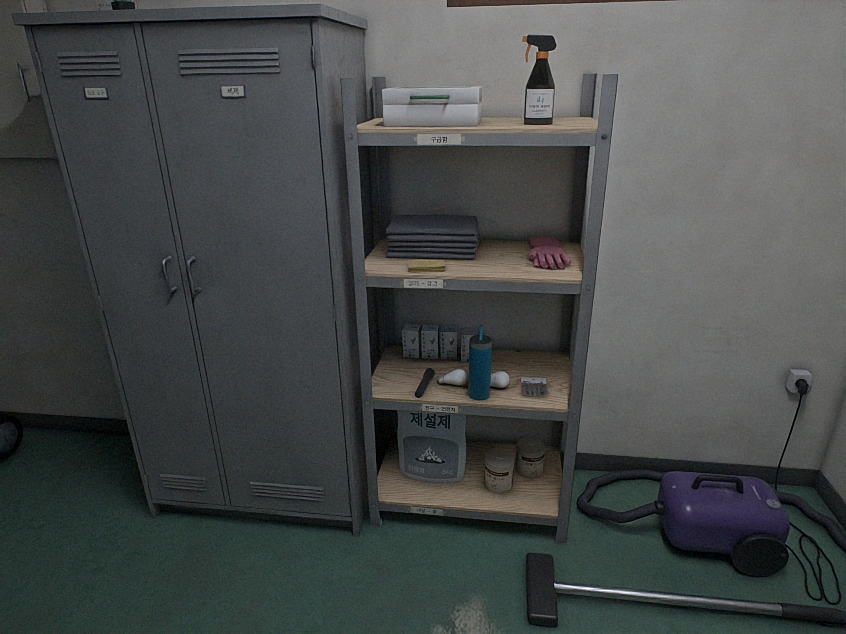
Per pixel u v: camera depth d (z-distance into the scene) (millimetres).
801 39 1716
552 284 1673
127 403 1998
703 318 2097
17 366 2641
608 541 2051
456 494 2115
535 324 2199
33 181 2257
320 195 1601
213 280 1754
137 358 1911
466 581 1899
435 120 1602
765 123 1818
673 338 2144
